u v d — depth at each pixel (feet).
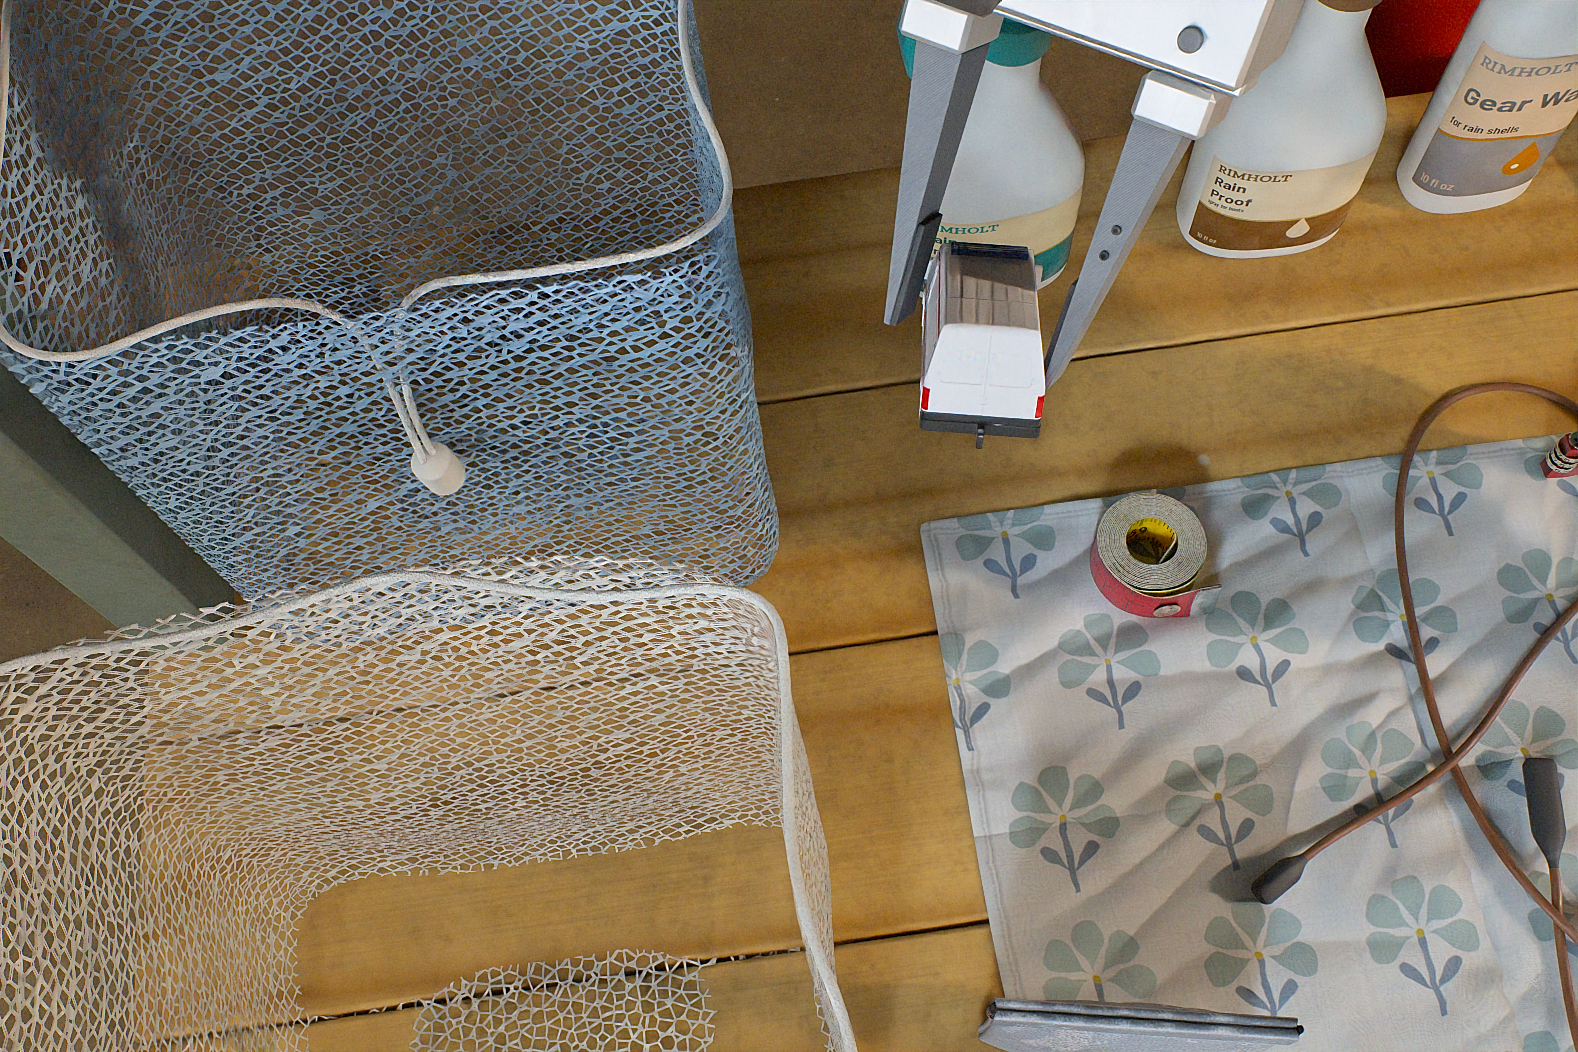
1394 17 3.259
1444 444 2.348
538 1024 2.056
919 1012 2.039
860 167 6.040
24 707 1.421
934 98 1.347
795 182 2.607
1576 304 2.439
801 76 6.242
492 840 2.093
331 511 1.901
